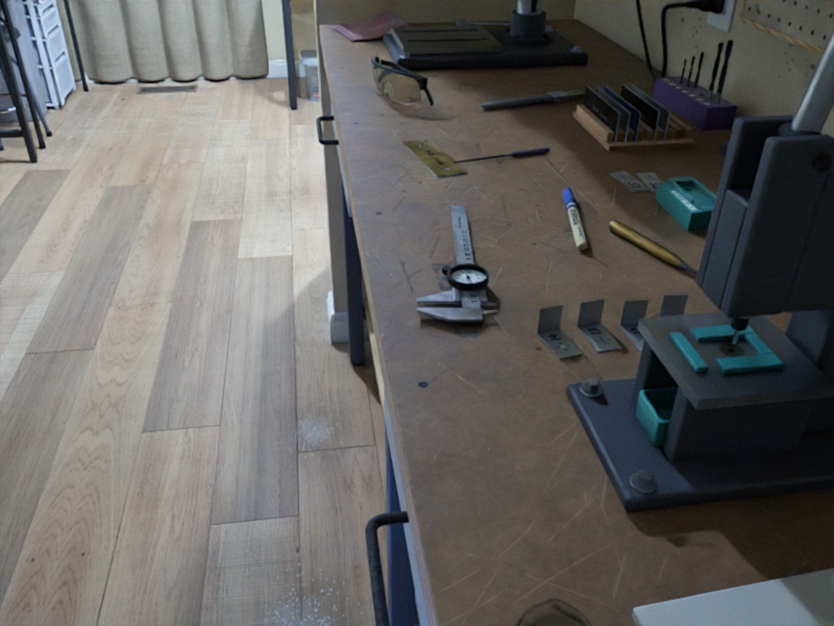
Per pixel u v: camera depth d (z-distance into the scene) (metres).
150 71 4.390
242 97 4.231
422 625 0.588
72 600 1.453
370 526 0.601
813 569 0.435
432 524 0.461
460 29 1.473
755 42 1.101
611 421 0.525
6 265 2.571
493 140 1.043
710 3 1.158
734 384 0.460
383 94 1.223
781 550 0.447
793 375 0.468
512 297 0.689
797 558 0.442
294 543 1.574
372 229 0.804
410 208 0.851
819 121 0.401
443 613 0.408
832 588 0.415
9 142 3.586
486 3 1.763
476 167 0.958
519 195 0.884
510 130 1.079
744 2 1.077
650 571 0.433
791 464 0.491
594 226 0.816
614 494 0.483
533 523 0.462
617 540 0.452
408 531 0.643
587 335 0.635
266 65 4.518
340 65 1.374
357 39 1.529
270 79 4.548
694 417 0.470
